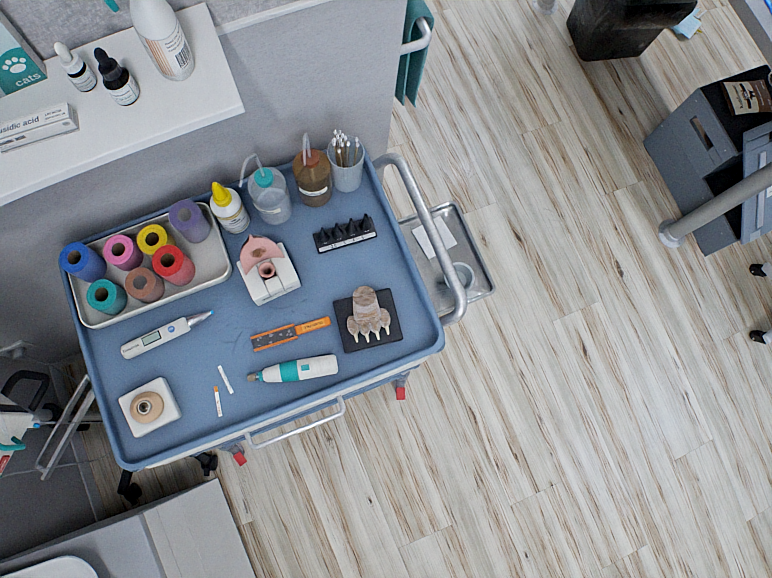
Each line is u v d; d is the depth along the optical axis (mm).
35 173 553
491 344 1861
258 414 936
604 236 1972
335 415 1007
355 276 1001
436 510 1733
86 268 903
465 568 1698
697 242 1984
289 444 1752
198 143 891
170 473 1708
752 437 1841
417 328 987
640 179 2032
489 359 1850
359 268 1005
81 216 946
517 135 2039
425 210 1020
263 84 812
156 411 889
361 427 1777
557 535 1735
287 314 979
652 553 1736
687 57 2178
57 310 1303
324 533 1698
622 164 2041
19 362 1516
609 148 2053
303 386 953
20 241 930
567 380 1849
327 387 952
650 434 1824
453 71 2083
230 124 878
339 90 912
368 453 1761
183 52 548
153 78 584
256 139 955
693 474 1802
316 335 974
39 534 1278
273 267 935
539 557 1717
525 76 2099
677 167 1931
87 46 589
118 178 886
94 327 927
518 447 1792
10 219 852
